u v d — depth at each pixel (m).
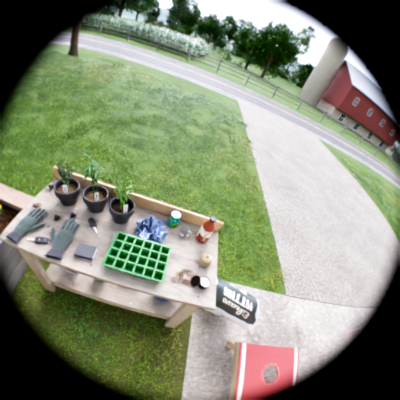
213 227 1.175
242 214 3.007
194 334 1.589
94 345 1.277
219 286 1.396
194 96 7.324
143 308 1.460
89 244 0.998
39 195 1.090
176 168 3.321
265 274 2.303
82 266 0.903
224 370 1.433
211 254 1.227
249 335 1.722
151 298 1.539
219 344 1.586
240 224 2.849
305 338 1.845
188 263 1.125
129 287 0.920
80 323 1.351
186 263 1.121
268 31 35.449
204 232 1.191
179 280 1.031
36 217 0.964
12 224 0.897
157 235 1.150
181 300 0.955
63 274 1.417
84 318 1.375
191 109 6.045
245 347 1.362
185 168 3.443
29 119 2.936
